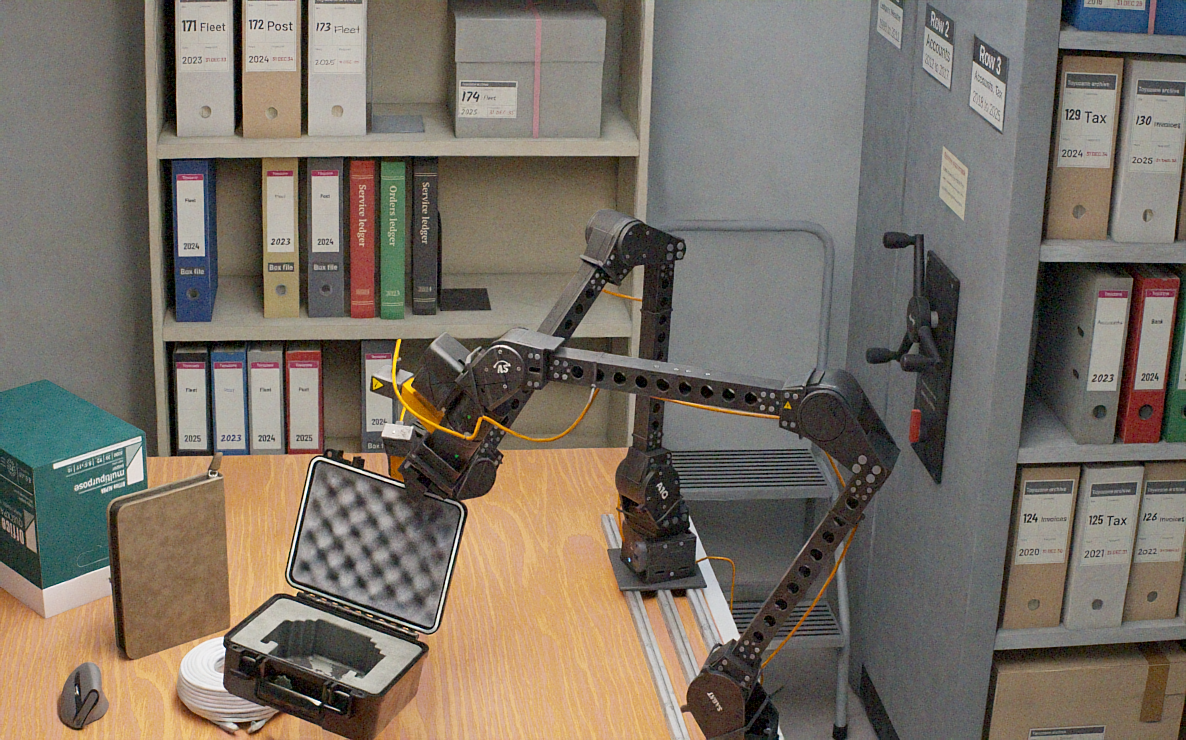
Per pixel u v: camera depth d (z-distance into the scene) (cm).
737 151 448.2
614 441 450.4
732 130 446.4
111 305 441.7
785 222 444.1
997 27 350.8
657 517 304.5
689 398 235.4
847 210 456.4
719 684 243.6
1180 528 378.8
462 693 279.6
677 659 290.9
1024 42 337.4
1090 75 345.2
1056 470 369.9
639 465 302.3
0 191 429.2
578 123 406.9
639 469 302.2
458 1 414.7
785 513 481.0
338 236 410.9
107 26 419.9
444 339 244.6
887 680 430.9
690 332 461.8
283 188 406.1
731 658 243.6
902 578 419.2
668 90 441.3
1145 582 382.0
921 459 400.6
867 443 227.7
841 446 228.8
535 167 441.7
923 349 398.5
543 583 312.7
